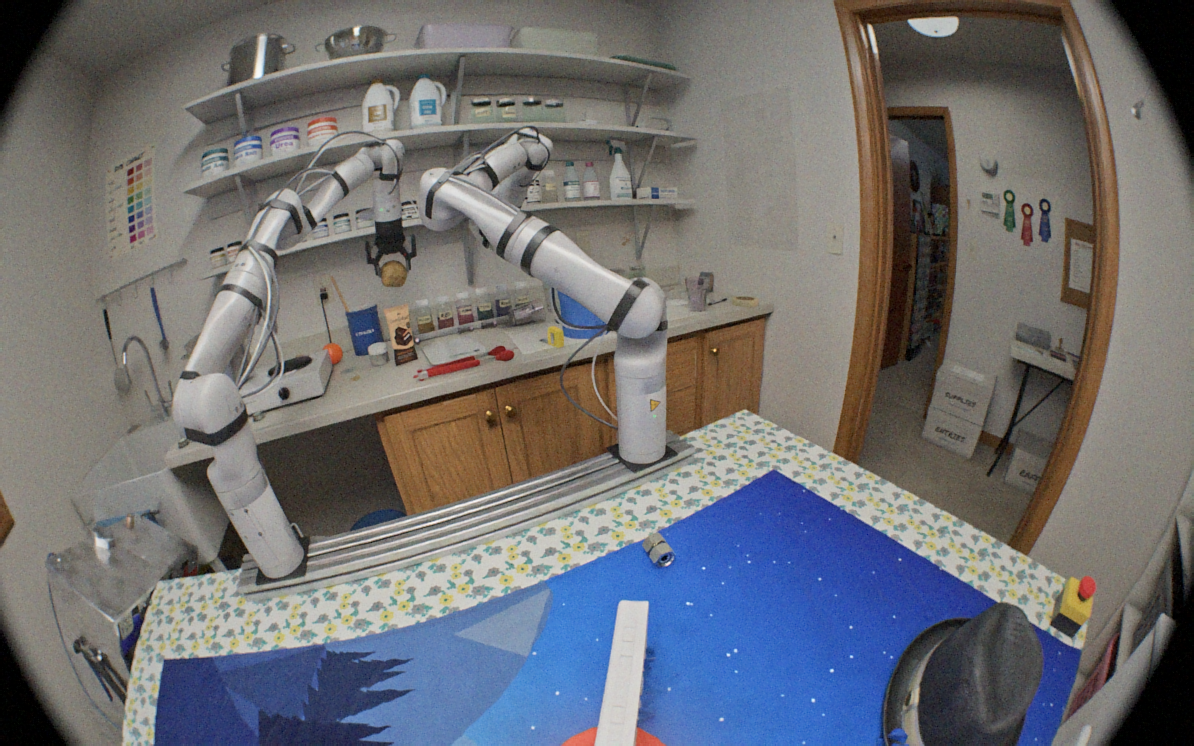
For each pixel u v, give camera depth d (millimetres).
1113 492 339
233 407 411
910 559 452
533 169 892
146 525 518
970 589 350
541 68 1296
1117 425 350
